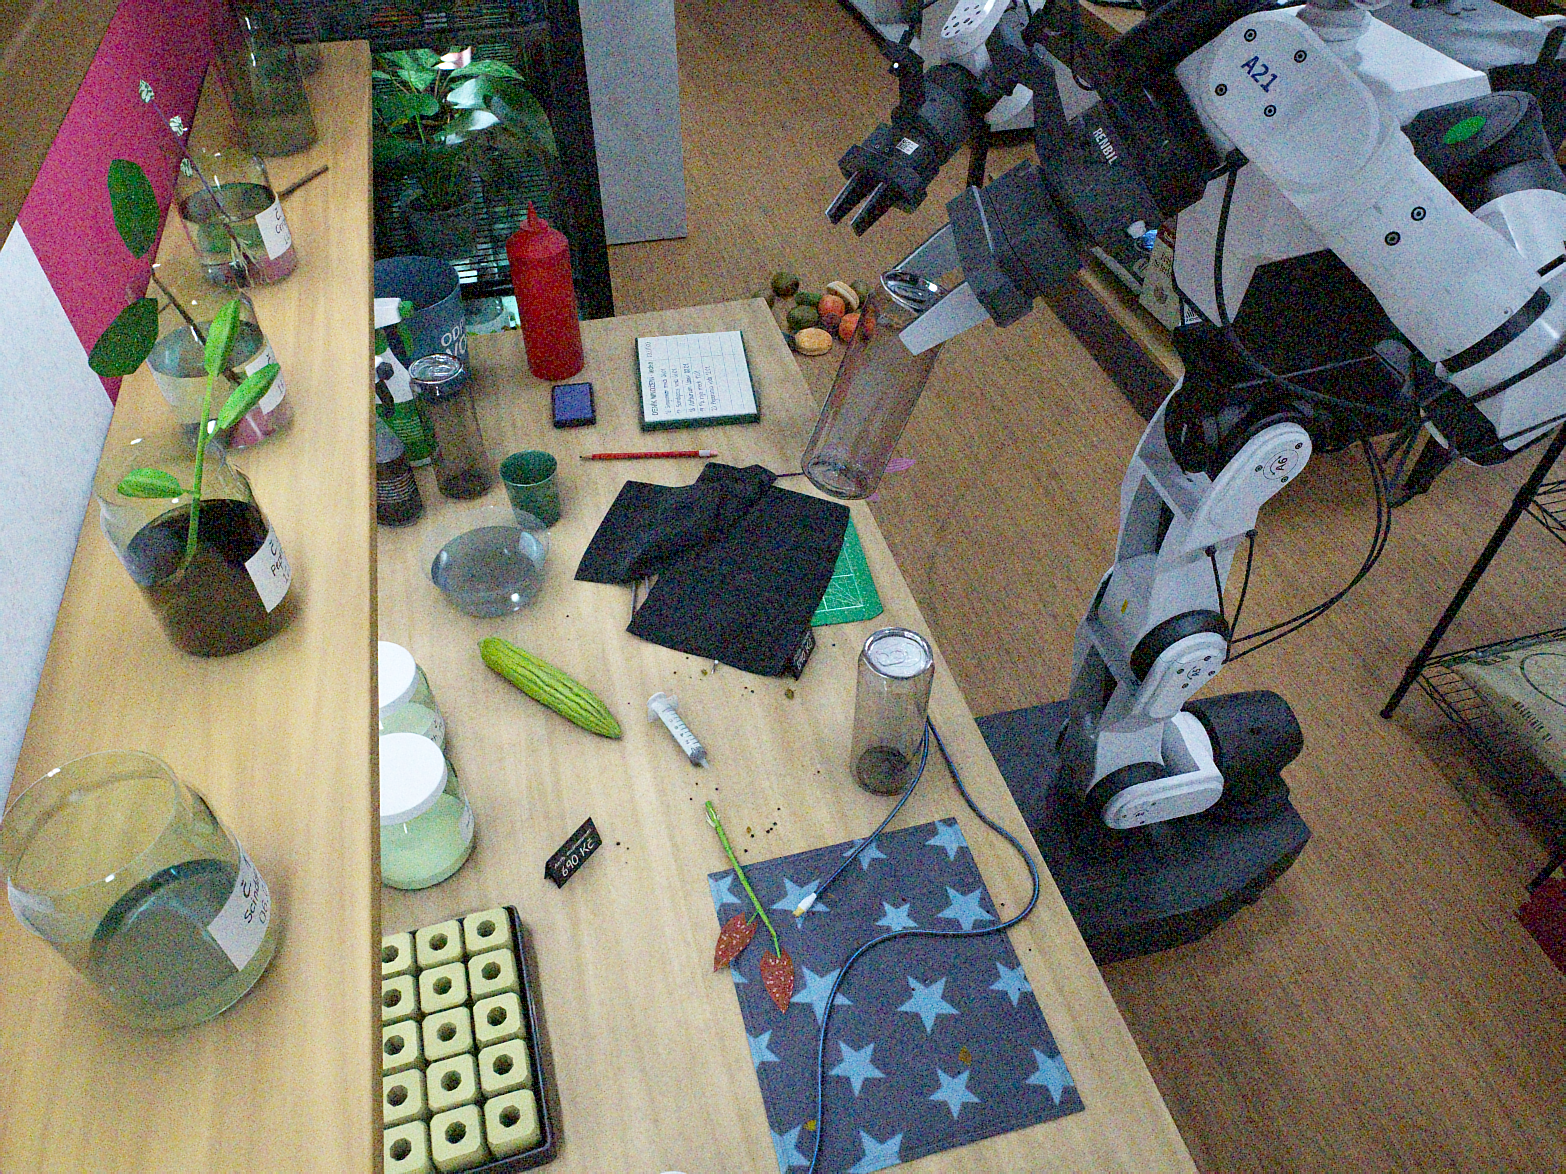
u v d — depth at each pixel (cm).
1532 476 180.2
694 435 142.1
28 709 56.9
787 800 102.3
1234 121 63.0
